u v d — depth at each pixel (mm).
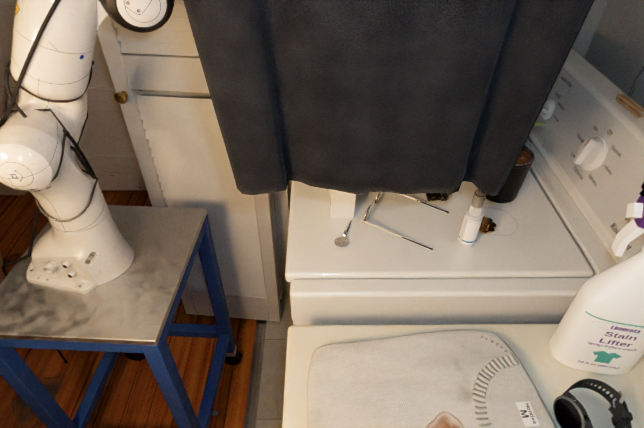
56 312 916
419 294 716
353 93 424
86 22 671
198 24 386
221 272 1608
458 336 635
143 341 869
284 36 406
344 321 757
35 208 2276
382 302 725
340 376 584
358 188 492
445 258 771
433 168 479
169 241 1076
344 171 484
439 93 421
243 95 424
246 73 410
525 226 835
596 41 1209
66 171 783
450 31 383
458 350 617
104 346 890
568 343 593
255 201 1358
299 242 798
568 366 615
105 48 1084
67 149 778
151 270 1005
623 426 529
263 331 1729
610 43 1151
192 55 1079
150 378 1579
